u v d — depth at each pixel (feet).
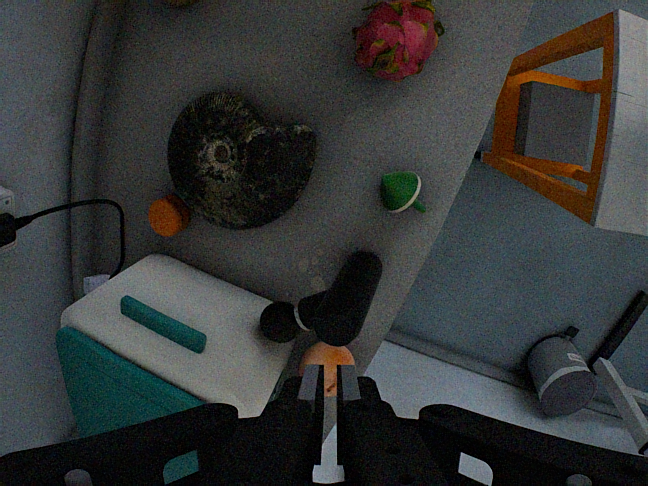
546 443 0.185
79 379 1.108
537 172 2.143
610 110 1.145
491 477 2.928
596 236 3.753
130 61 1.286
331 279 1.486
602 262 3.849
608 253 3.786
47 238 1.447
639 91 1.039
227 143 1.228
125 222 1.609
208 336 1.213
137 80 1.315
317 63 1.167
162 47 1.239
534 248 4.010
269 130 1.154
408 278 1.413
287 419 0.252
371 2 1.043
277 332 1.227
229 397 1.038
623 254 3.733
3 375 1.301
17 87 0.949
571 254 3.919
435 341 4.801
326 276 1.486
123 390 1.047
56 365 1.763
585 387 3.532
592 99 2.378
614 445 3.701
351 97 1.192
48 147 1.253
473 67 1.062
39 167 1.245
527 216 3.888
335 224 1.390
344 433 0.271
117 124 1.414
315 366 0.401
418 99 1.147
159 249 1.622
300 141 1.148
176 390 1.009
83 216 1.559
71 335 1.019
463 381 4.287
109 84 1.345
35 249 1.383
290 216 1.416
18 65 0.902
